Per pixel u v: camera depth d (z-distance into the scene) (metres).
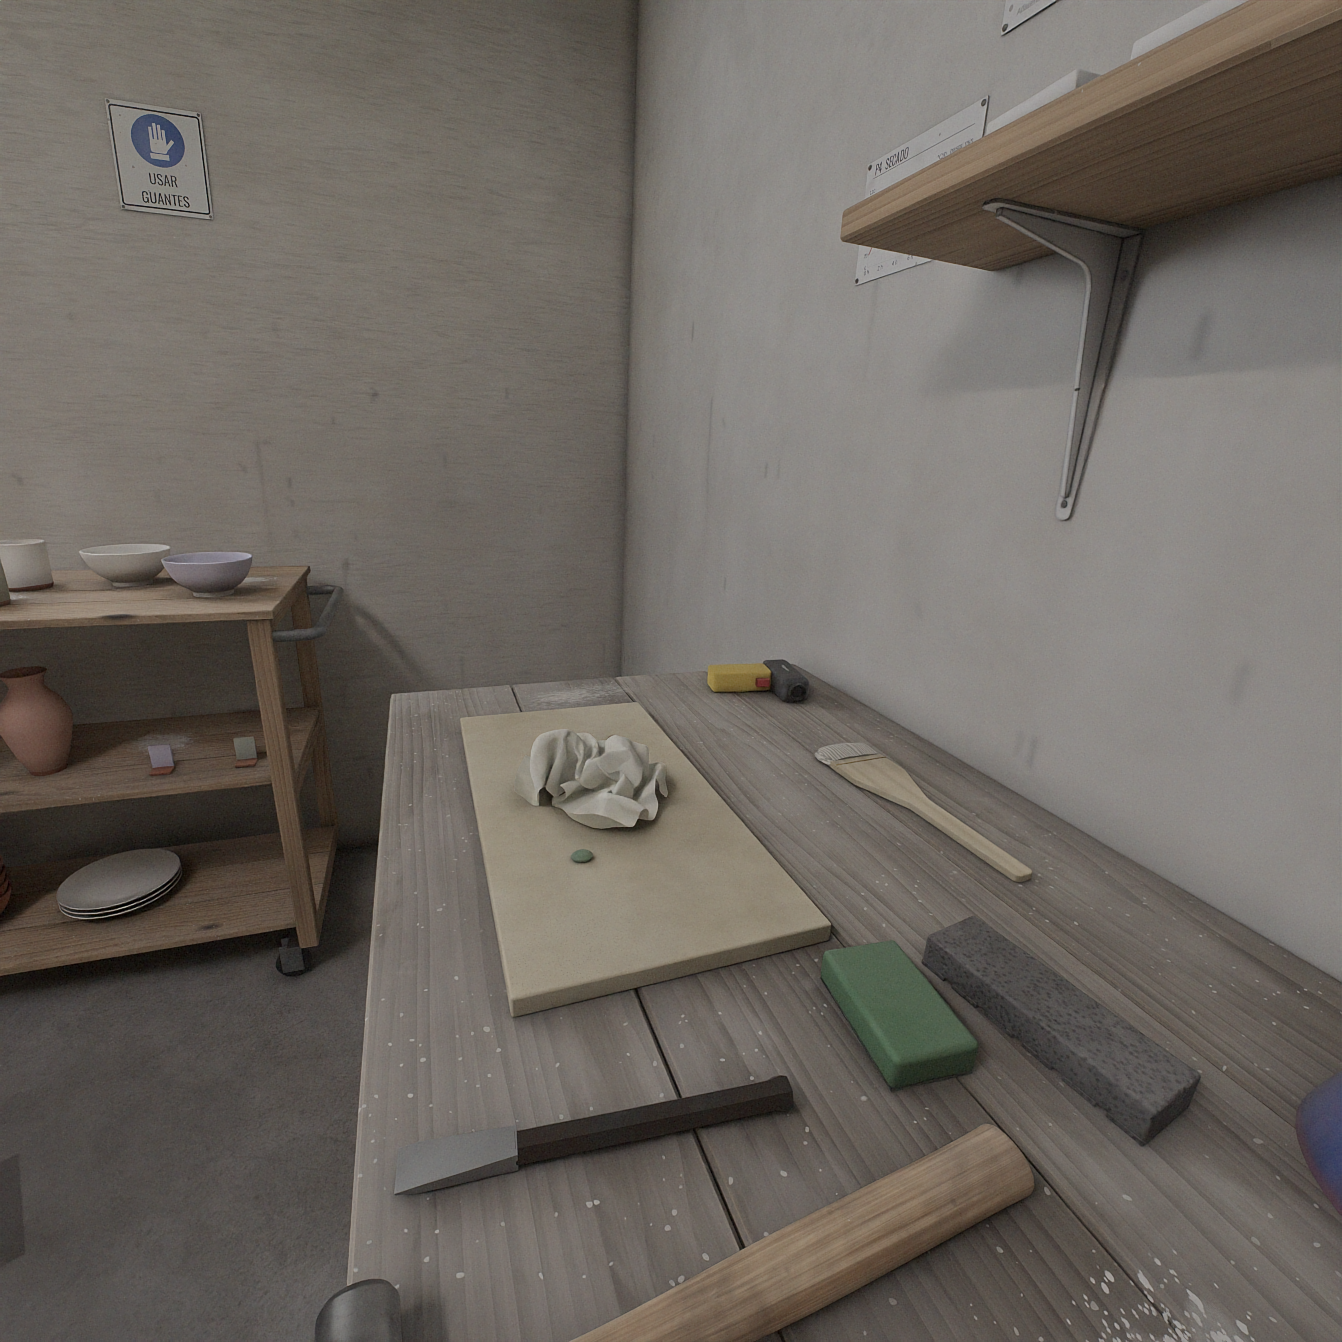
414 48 1.497
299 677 1.836
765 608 1.227
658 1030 0.397
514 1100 0.348
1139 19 0.537
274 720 1.316
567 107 1.639
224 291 1.516
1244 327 0.488
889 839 0.611
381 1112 0.337
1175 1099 0.337
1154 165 0.435
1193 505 0.532
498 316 1.733
